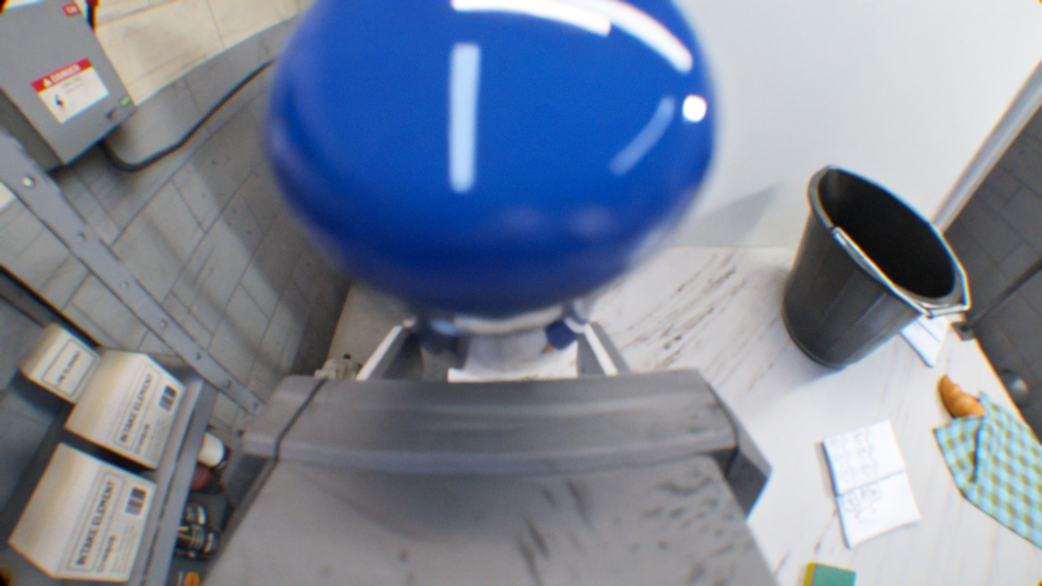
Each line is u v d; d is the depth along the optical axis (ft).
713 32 1.442
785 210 2.262
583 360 0.431
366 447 0.186
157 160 1.878
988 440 1.218
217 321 2.830
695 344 2.089
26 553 0.506
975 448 1.267
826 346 1.740
